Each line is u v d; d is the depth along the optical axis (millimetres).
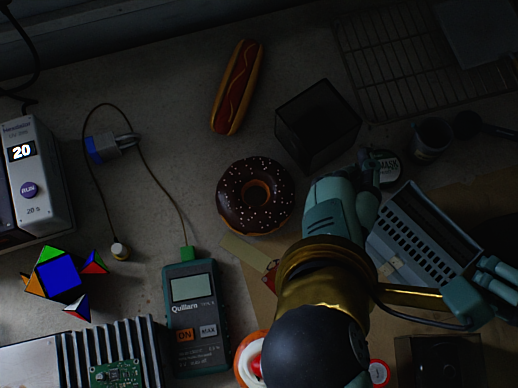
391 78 746
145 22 755
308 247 324
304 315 266
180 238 680
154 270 668
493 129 694
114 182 705
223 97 712
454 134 711
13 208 671
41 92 748
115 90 747
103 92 746
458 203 687
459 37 721
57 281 601
